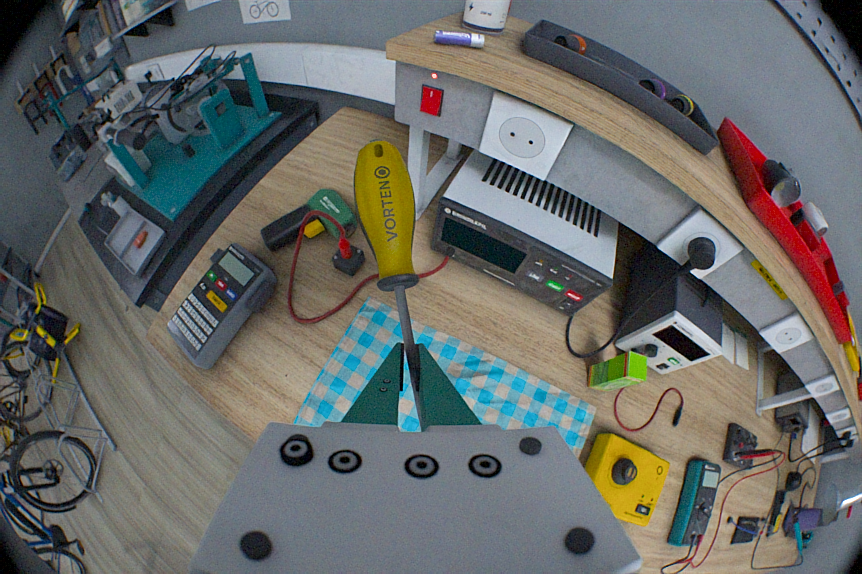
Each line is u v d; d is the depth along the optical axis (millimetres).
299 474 56
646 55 291
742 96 225
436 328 469
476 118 287
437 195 571
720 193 192
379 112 674
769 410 455
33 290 932
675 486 388
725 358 500
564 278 411
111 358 1133
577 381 455
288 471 56
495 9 220
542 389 445
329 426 90
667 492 384
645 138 199
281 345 435
